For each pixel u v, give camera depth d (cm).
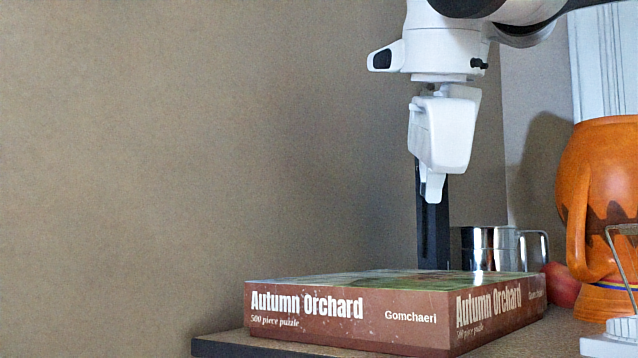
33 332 44.6
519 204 162.9
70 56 49.2
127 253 52.6
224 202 64.1
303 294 50.9
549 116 160.4
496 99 163.5
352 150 89.9
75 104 49.2
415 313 44.1
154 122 56.5
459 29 58.4
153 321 54.5
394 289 45.4
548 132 160.1
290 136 75.9
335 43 87.9
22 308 44.0
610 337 44.7
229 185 65.1
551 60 161.5
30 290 44.7
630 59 157.3
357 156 91.2
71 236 48.0
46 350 45.4
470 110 54.9
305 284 51.0
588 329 57.8
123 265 52.1
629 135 61.7
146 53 56.3
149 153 55.6
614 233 61.0
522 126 164.5
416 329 43.9
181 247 58.2
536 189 160.5
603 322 61.0
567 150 66.7
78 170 49.0
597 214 61.6
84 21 50.6
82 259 48.7
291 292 51.8
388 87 102.9
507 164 166.0
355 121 91.5
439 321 42.8
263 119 71.3
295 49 78.5
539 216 159.4
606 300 61.6
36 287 45.1
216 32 65.1
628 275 61.0
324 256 80.8
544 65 162.5
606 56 152.3
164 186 56.9
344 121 88.5
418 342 43.7
